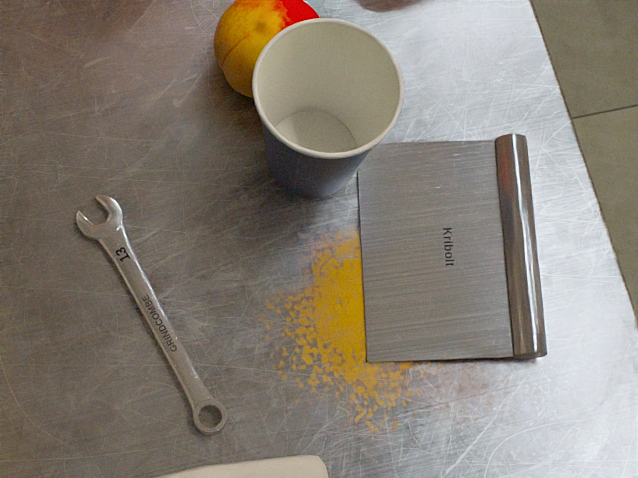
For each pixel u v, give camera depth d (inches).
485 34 34.11
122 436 29.78
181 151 32.19
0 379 29.92
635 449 30.89
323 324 31.07
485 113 33.37
